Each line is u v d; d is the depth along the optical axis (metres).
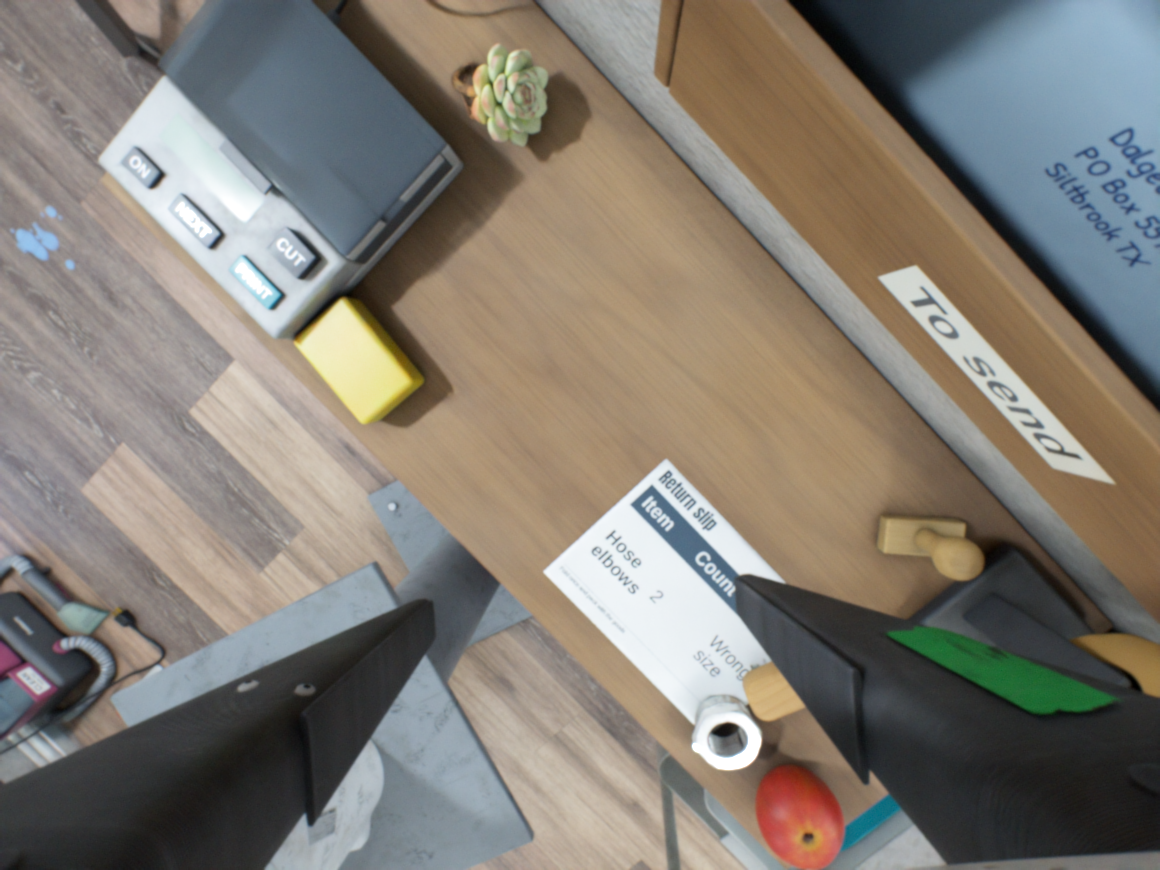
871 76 0.169
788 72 0.126
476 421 0.452
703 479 0.445
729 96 0.156
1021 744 0.055
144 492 1.407
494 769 0.578
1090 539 0.189
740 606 0.136
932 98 0.159
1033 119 0.141
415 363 0.449
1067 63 0.126
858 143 0.126
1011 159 0.154
